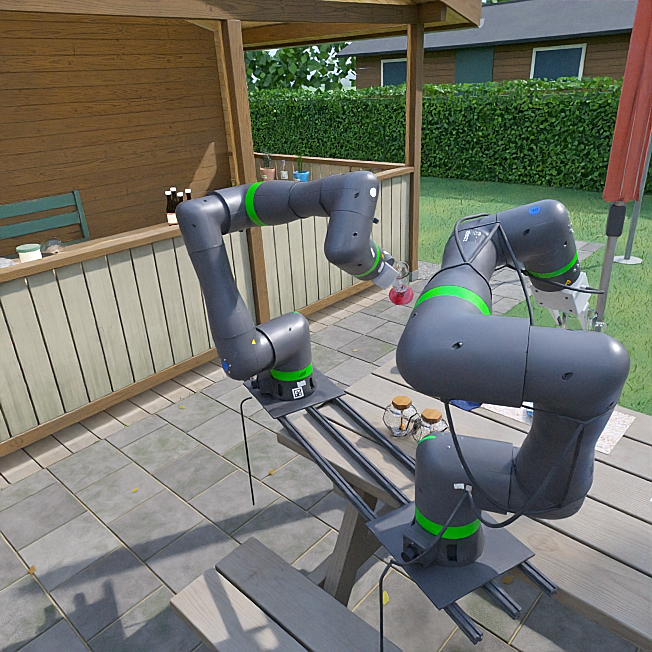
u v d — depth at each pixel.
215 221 1.510
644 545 1.193
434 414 1.472
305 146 11.078
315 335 3.953
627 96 2.128
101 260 2.761
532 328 0.745
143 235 2.894
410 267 4.787
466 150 8.783
